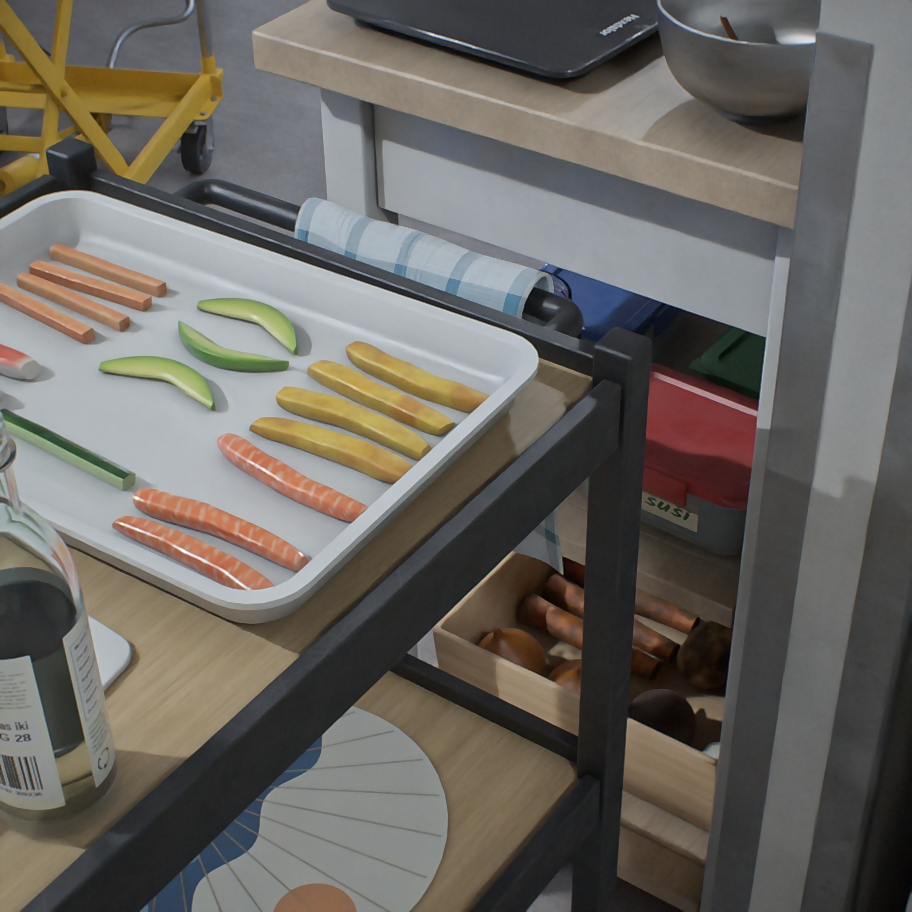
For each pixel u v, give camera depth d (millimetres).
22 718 635
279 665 760
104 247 1056
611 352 907
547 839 1063
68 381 938
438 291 989
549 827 1071
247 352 958
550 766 1131
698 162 1000
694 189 1012
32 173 2630
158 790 682
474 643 1661
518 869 1044
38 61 2232
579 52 1081
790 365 973
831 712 1101
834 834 1159
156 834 676
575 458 891
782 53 962
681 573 1272
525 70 1091
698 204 1079
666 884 1468
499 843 1079
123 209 1044
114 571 814
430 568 796
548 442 868
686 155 1004
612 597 1008
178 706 740
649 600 1716
